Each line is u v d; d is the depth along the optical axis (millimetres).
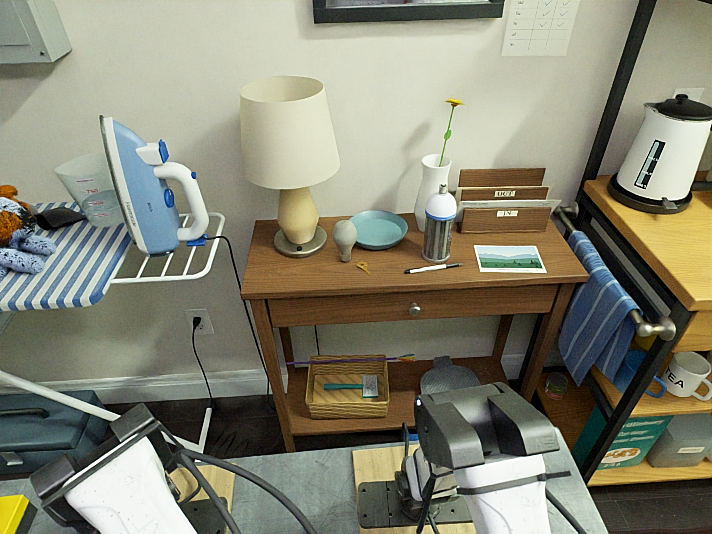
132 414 383
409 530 722
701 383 1152
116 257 975
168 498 345
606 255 1168
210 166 1173
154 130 1106
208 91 1056
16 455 1450
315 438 1620
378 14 957
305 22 978
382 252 1135
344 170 1203
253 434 1636
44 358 1585
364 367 1588
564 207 1263
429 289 1053
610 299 1009
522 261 1097
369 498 752
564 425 1532
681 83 1111
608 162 1235
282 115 877
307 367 1640
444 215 1009
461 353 1704
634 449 1350
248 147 940
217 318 1514
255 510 758
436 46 1024
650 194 1054
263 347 1169
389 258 1116
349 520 743
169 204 950
